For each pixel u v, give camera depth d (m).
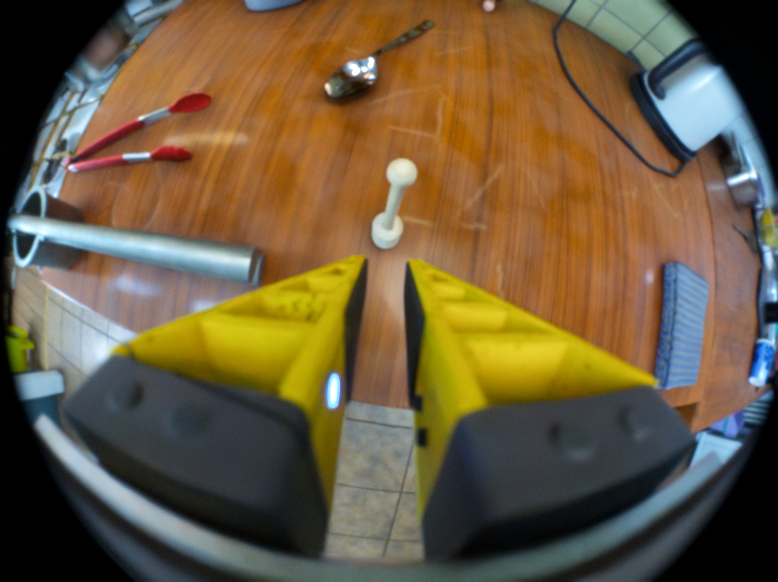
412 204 0.227
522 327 0.051
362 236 0.222
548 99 0.254
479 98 0.244
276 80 0.228
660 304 0.247
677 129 0.238
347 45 0.238
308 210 0.220
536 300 0.230
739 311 0.281
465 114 0.240
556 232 0.238
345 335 0.053
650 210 0.257
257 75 0.227
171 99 0.216
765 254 0.323
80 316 0.966
